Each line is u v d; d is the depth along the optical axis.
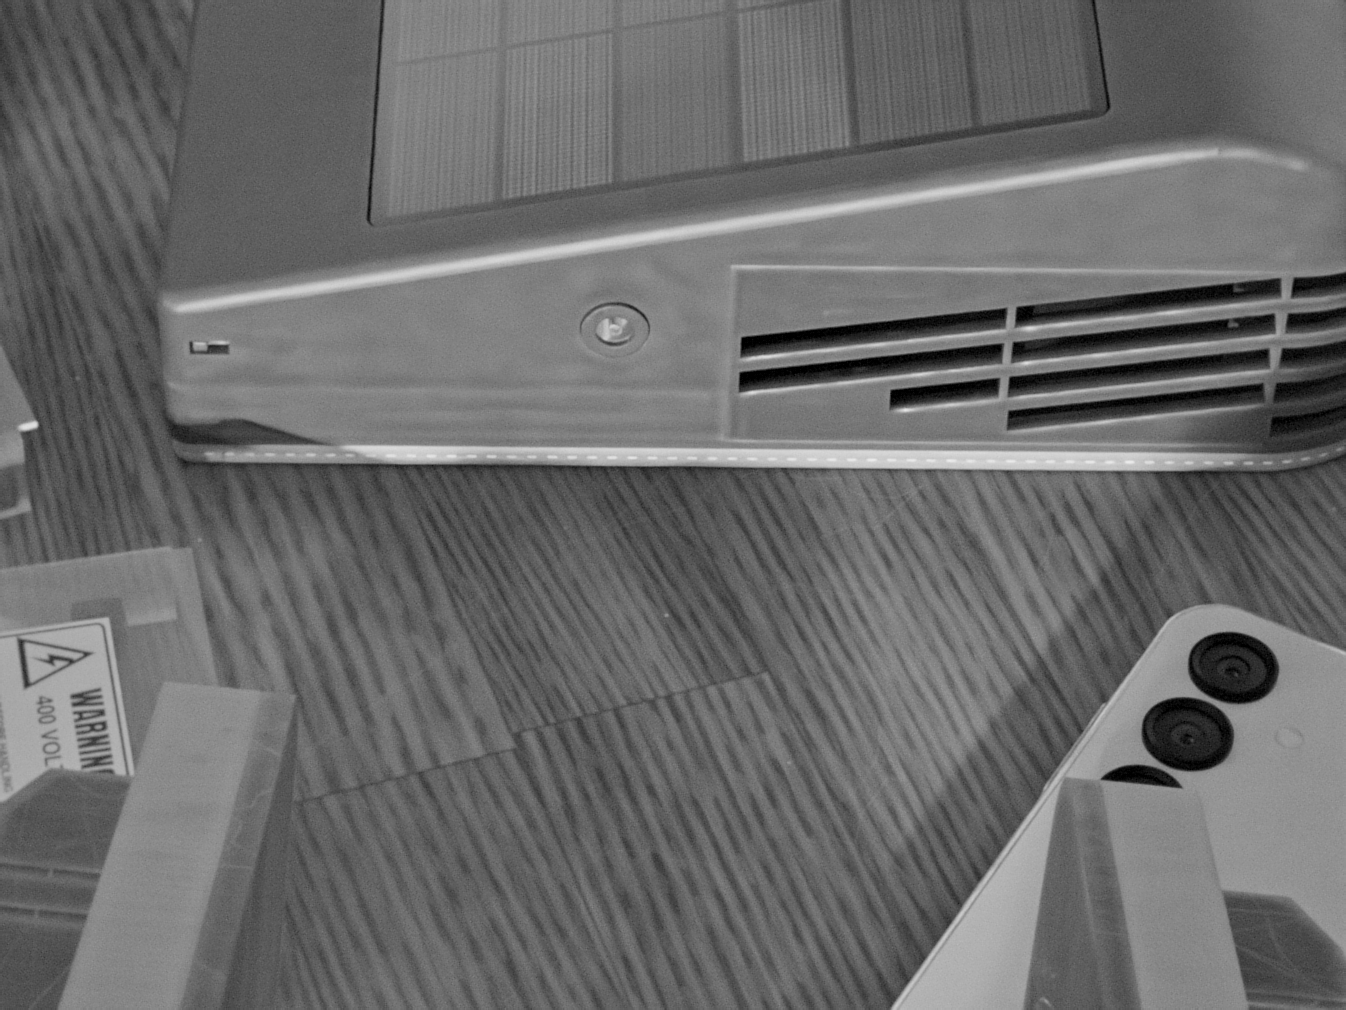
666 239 0.612
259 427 0.636
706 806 0.594
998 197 0.609
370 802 0.592
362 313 0.621
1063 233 0.614
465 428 0.638
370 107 0.644
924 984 0.561
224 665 0.611
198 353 0.625
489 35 0.653
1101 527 0.641
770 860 0.587
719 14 0.647
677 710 0.608
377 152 0.636
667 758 0.601
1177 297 0.671
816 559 0.633
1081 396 0.637
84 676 0.586
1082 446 0.644
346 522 0.634
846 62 0.633
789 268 0.617
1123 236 0.615
